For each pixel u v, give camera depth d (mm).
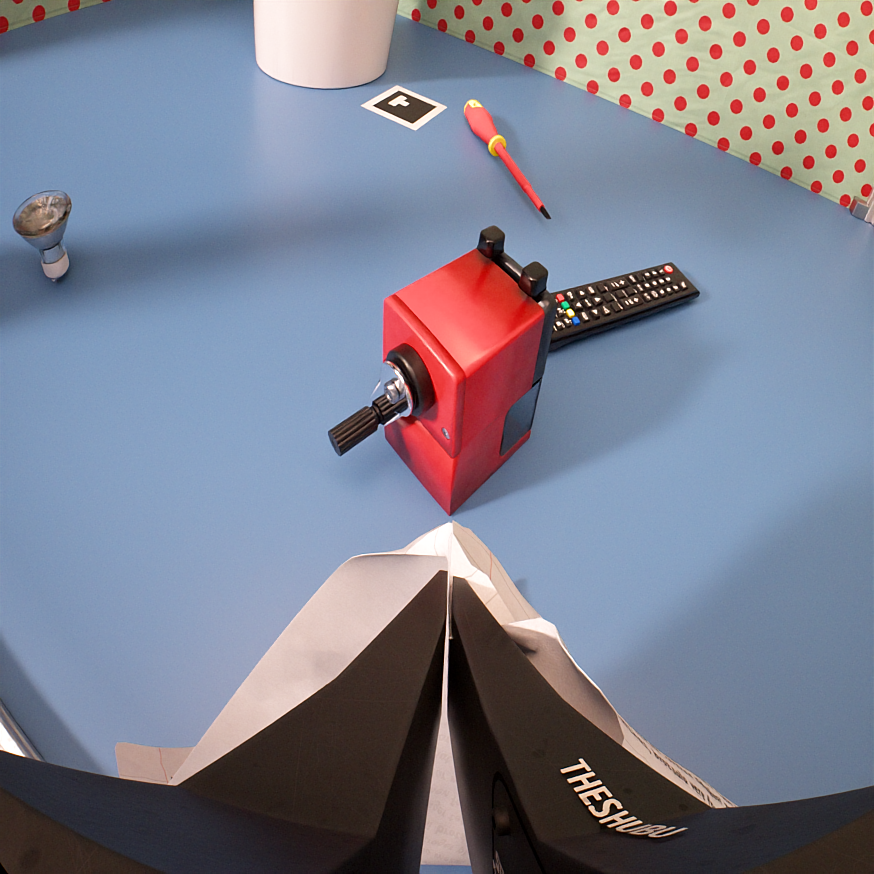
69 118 301
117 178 293
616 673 210
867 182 922
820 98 880
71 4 427
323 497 220
